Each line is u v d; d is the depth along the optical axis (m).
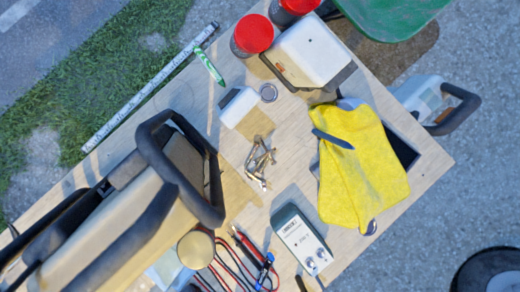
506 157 1.218
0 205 1.213
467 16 1.252
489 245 1.198
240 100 0.288
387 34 0.670
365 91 0.438
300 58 0.317
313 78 0.320
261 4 0.446
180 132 0.435
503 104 1.230
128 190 0.238
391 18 0.752
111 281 0.231
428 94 0.636
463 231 1.202
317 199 0.429
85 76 1.242
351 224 0.407
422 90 0.642
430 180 0.430
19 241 0.265
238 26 0.347
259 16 0.348
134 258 0.232
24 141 1.228
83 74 1.243
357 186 0.396
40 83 1.241
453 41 1.246
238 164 0.432
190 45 1.221
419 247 1.199
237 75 0.440
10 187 1.217
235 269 0.424
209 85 0.439
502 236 1.200
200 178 0.310
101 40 1.247
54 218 0.320
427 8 0.681
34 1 1.240
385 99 0.437
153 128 0.256
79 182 0.432
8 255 0.247
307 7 0.348
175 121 0.415
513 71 1.238
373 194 0.411
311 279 0.423
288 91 0.438
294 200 0.429
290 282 0.423
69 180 0.432
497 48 1.244
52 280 0.231
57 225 0.250
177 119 0.415
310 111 0.418
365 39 1.248
